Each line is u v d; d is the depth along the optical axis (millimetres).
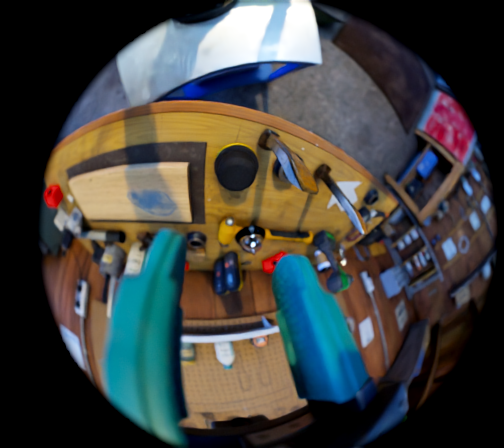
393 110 584
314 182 93
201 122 143
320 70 441
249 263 572
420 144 839
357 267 991
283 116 786
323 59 346
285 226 412
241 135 179
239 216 335
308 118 811
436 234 879
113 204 159
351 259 1023
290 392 296
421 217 897
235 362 351
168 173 173
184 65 99
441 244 770
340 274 374
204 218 307
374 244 1351
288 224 407
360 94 559
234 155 173
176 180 189
